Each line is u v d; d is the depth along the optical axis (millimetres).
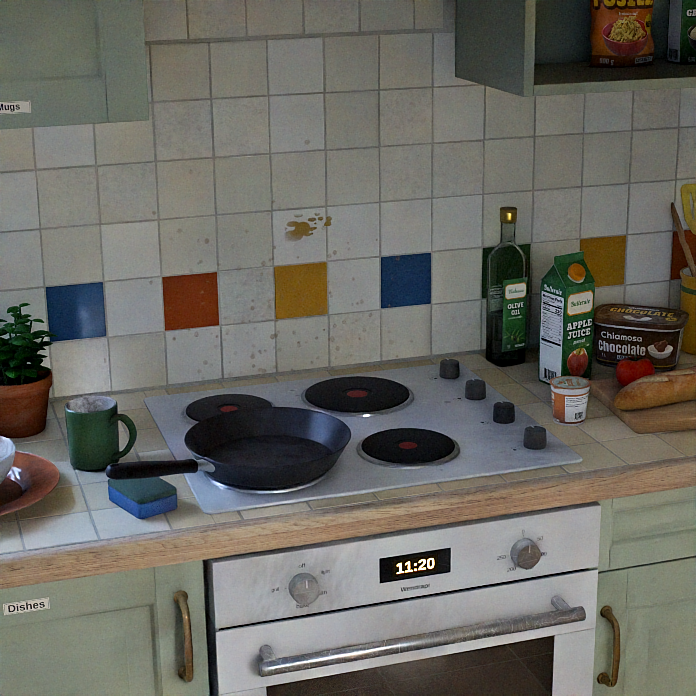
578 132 2599
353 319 2568
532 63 2217
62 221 2355
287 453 2139
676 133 2662
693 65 2472
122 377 2465
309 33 2392
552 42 2512
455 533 2041
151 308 2446
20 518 1970
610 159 2635
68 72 1982
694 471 2143
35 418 2264
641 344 2535
